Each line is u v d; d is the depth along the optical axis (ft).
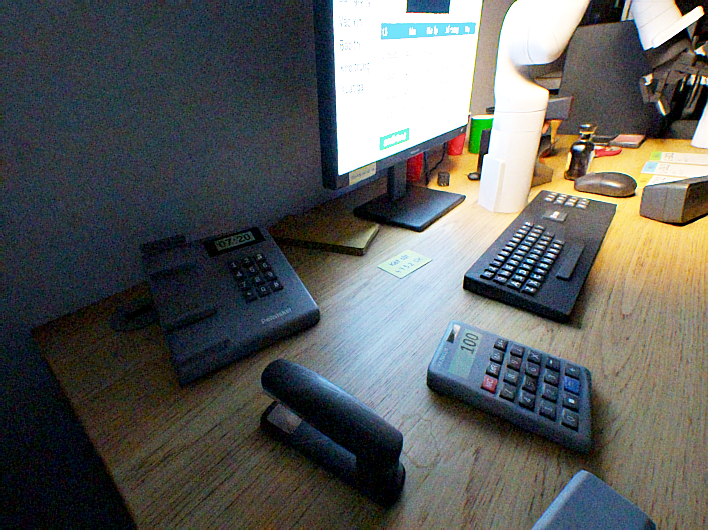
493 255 1.933
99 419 1.258
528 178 2.502
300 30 2.447
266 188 2.527
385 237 2.360
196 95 2.028
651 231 2.210
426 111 2.605
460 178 3.333
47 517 1.990
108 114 1.751
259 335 1.473
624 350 1.404
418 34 2.310
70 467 2.010
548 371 1.250
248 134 2.323
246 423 1.200
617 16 9.758
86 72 1.659
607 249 2.059
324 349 1.478
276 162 2.540
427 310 1.666
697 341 1.431
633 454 1.064
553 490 0.985
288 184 2.670
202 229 2.235
